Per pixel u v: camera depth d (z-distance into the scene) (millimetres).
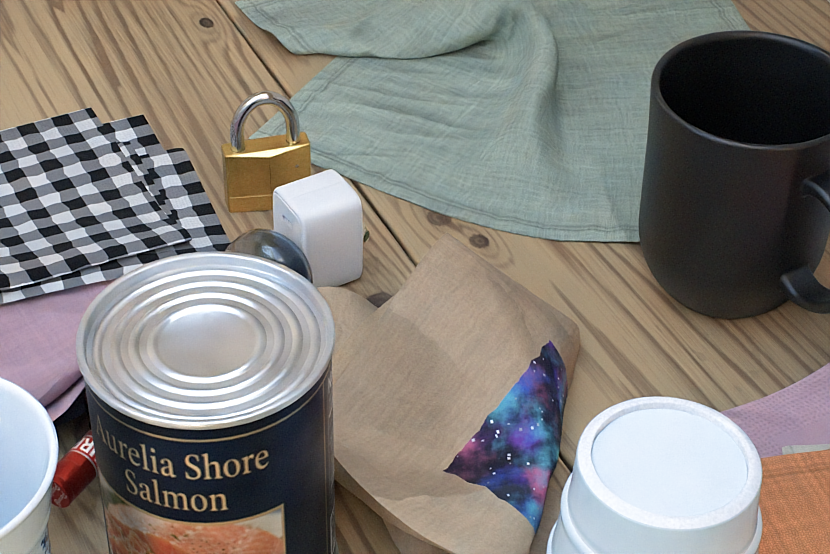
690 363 750
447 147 862
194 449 561
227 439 560
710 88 762
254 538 594
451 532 631
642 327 766
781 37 746
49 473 560
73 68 912
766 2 969
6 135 863
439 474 665
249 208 823
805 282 737
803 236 725
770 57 752
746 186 700
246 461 569
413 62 918
